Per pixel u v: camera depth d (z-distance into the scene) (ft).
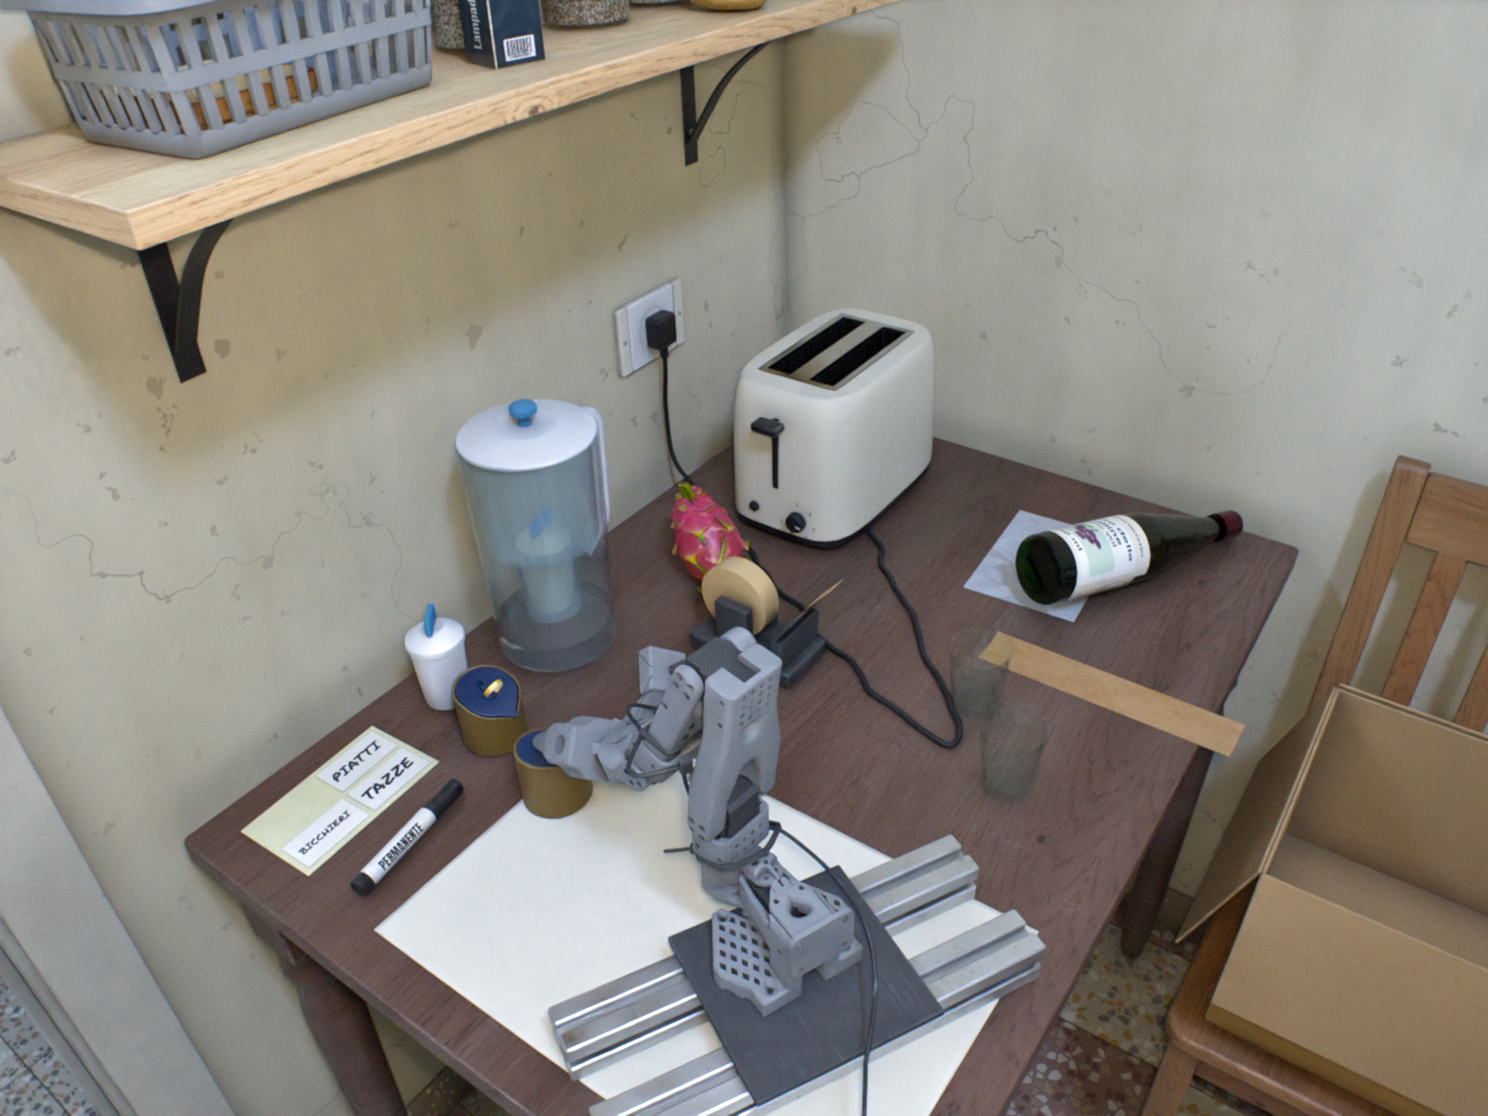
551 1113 2.529
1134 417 4.487
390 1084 4.036
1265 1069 3.543
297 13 2.662
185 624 3.156
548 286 3.925
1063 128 4.080
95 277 2.637
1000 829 3.172
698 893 3.024
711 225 4.580
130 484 2.884
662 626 3.963
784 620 3.970
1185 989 3.797
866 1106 2.357
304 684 3.593
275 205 2.968
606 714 3.606
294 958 3.381
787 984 2.536
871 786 3.321
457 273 3.568
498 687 3.431
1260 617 3.901
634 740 2.587
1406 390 3.817
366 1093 3.944
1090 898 2.967
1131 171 4.013
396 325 3.437
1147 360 4.336
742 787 2.559
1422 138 3.416
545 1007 2.752
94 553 2.861
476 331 3.717
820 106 4.625
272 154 2.155
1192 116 3.795
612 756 2.745
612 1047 2.602
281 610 3.424
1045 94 4.057
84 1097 5.108
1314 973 3.206
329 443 3.373
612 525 4.690
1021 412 4.787
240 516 3.195
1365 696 3.849
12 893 2.906
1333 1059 3.223
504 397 3.926
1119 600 4.004
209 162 2.131
